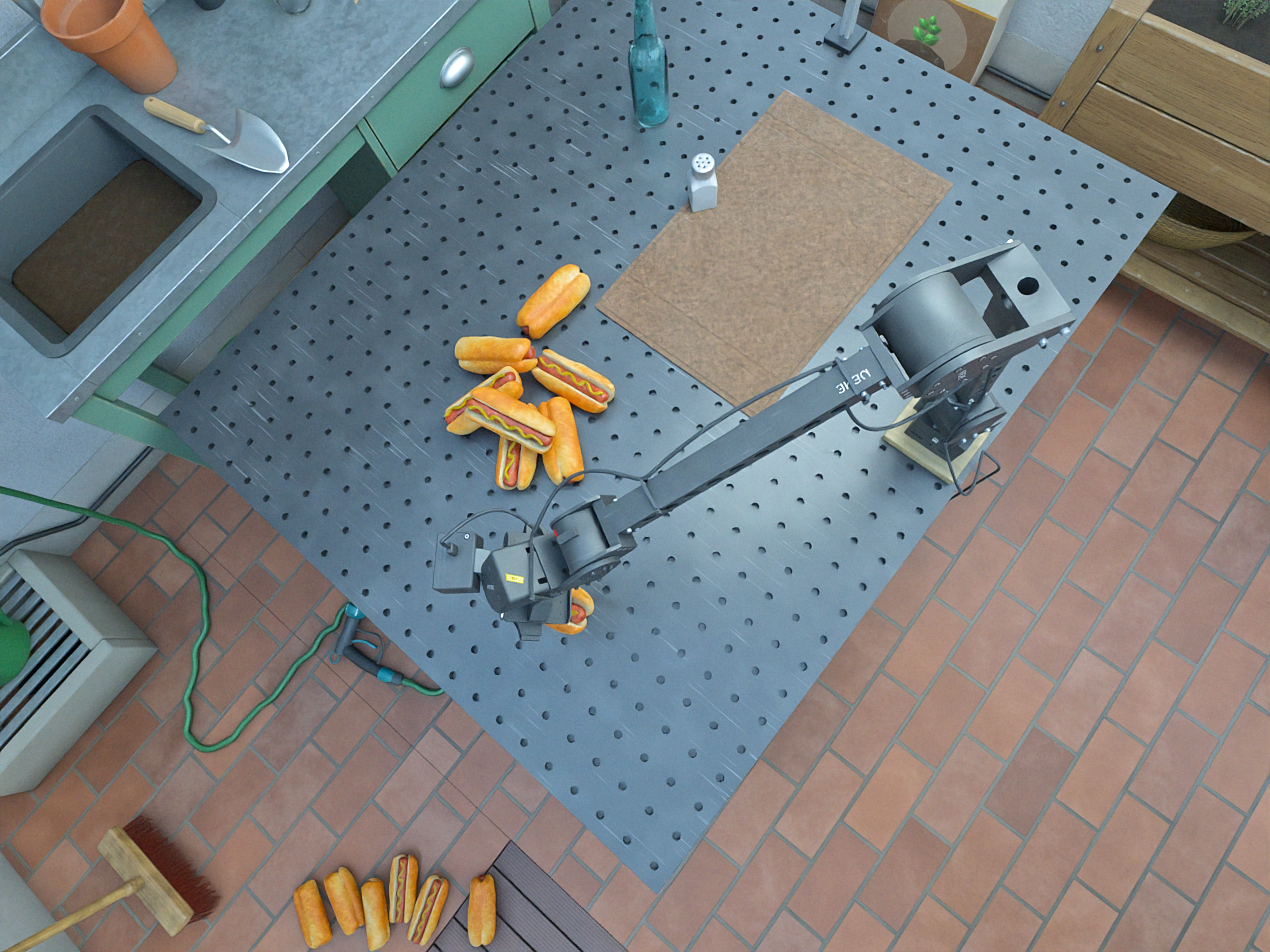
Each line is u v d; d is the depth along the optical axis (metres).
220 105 1.205
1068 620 1.672
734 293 1.144
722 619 1.009
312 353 1.193
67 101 1.241
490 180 1.255
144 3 1.233
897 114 1.213
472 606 1.059
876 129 1.218
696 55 1.288
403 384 1.160
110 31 1.090
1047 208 1.138
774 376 1.099
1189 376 1.804
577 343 1.151
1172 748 1.578
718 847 1.610
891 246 1.141
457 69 1.317
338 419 1.154
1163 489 1.734
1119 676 1.628
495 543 1.072
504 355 1.066
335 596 1.858
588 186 1.236
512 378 1.057
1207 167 1.299
